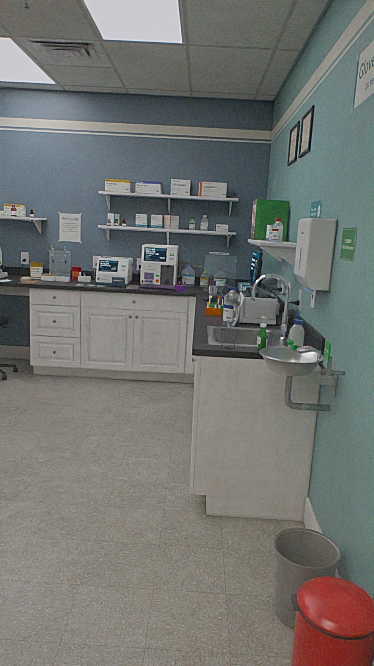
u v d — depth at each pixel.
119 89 4.792
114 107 4.965
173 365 4.841
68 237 5.227
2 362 5.328
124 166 5.075
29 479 2.964
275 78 4.195
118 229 4.944
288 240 3.694
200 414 2.580
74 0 2.912
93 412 4.062
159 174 5.082
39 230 5.156
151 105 4.953
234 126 4.974
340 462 2.132
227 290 4.078
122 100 4.951
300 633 1.574
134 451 3.403
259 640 1.887
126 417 3.994
